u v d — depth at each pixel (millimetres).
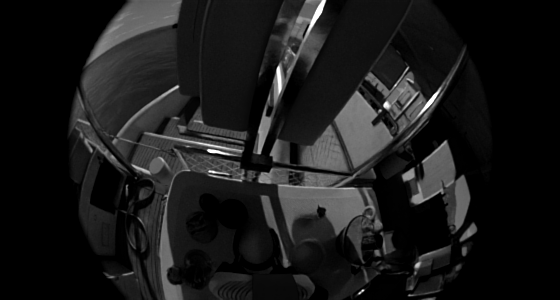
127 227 283
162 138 1051
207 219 226
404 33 533
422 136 2603
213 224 229
